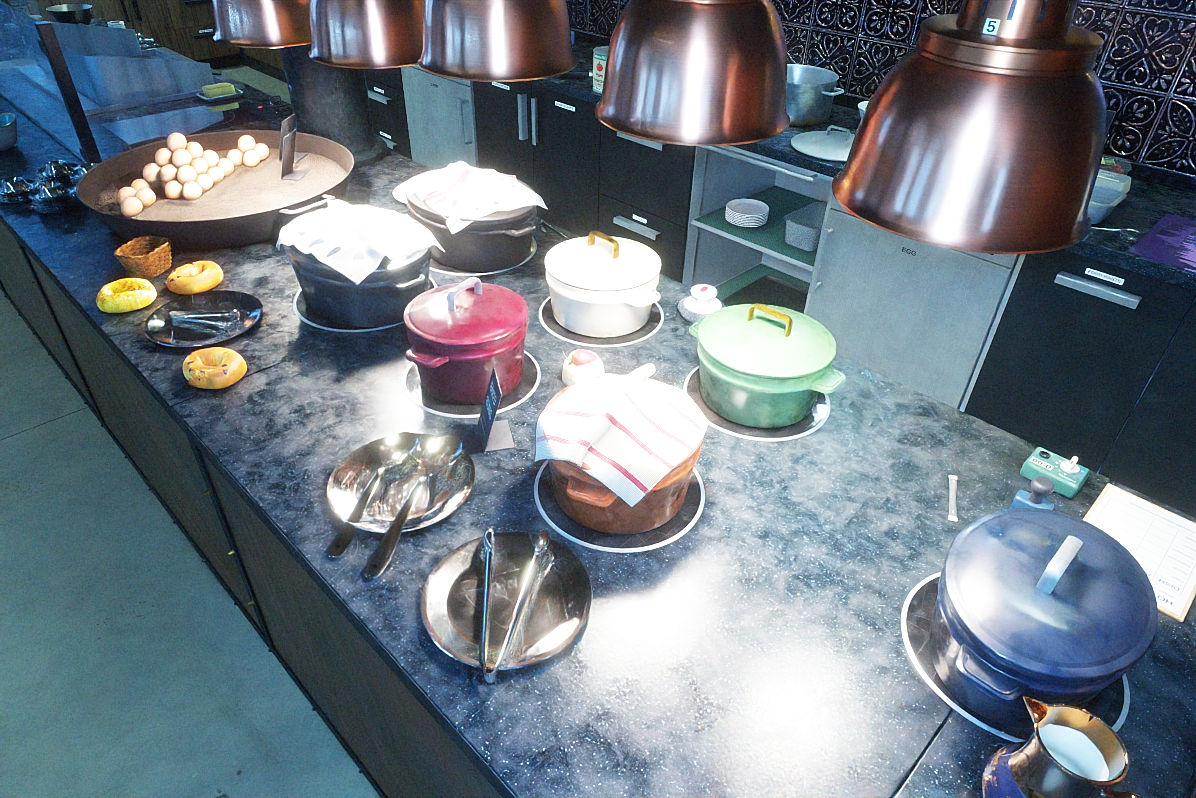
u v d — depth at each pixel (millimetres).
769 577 1071
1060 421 2299
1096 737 750
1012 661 817
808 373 1261
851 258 2580
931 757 866
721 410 1352
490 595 1031
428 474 1183
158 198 1939
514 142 3599
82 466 2543
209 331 1550
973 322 2368
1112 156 2460
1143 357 2067
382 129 4404
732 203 3056
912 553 1114
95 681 1909
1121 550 946
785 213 3129
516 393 1407
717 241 3267
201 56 6527
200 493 1677
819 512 1178
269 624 1746
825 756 864
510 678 934
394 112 4238
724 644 980
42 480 2485
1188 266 1925
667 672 946
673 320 1635
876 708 913
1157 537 1144
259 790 1703
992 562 908
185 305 1624
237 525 1508
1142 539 1140
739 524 1153
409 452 1250
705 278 3330
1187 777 854
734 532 1139
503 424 1330
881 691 931
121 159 2096
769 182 3354
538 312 1649
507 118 3563
